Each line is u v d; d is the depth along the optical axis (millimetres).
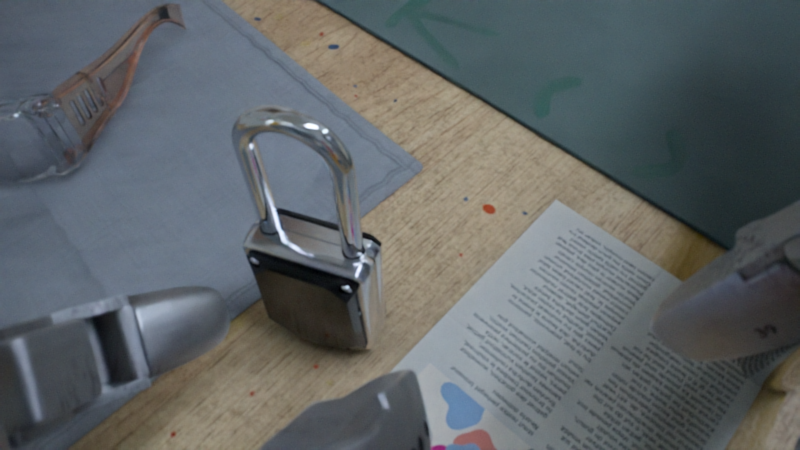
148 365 172
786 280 136
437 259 314
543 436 264
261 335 292
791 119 361
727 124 360
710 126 359
